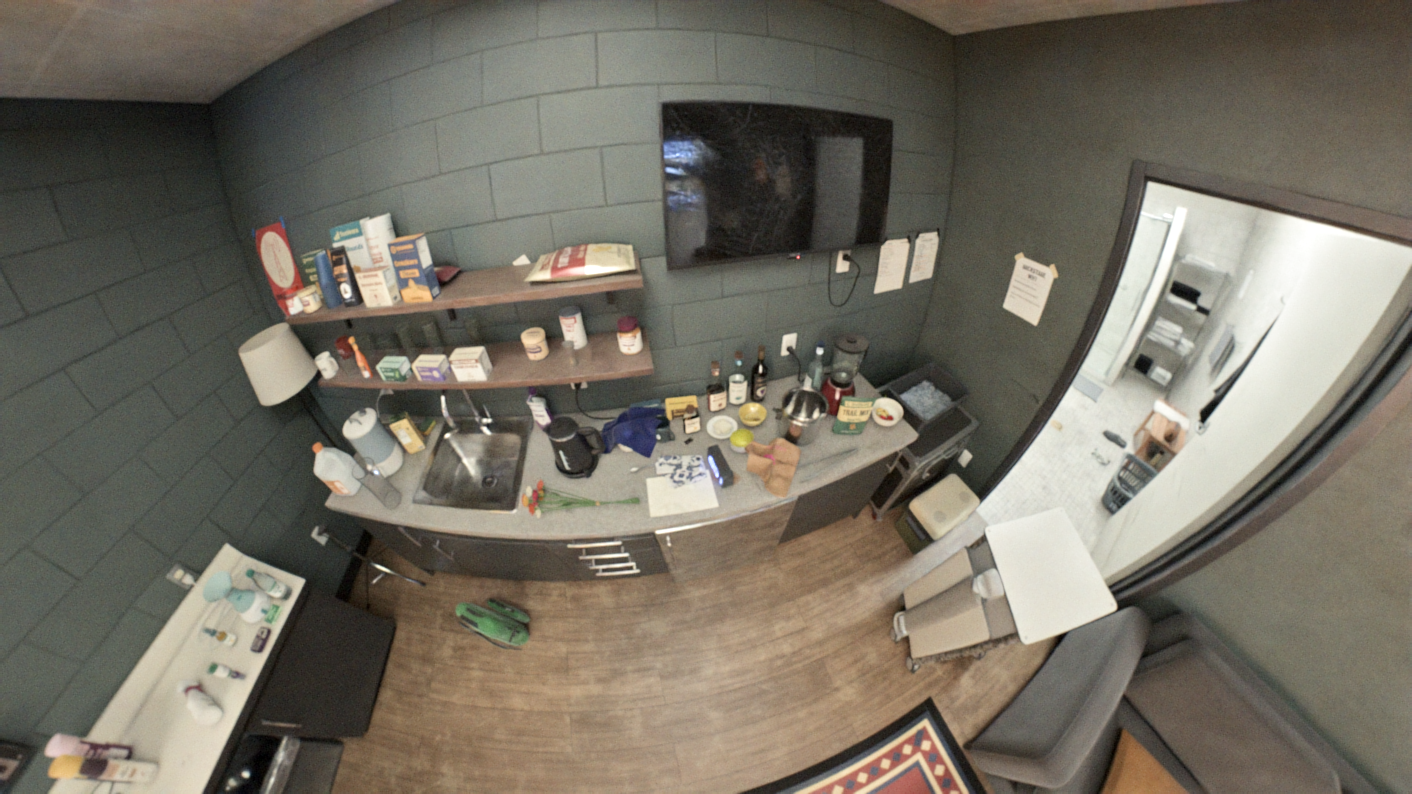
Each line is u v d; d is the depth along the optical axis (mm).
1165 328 1084
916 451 1175
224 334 447
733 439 1131
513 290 846
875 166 1143
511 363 1014
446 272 910
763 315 1372
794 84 1045
